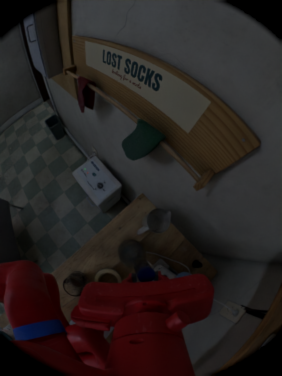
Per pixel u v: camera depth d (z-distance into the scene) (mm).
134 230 543
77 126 1072
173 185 563
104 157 1050
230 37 90
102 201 914
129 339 60
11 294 82
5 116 1299
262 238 309
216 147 271
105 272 443
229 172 302
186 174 451
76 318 102
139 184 859
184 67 201
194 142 313
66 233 1248
